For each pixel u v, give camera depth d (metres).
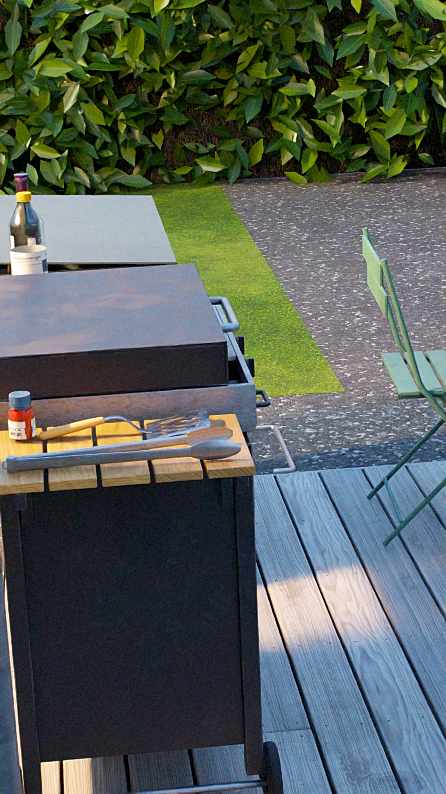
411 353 4.398
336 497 4.967
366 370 6.206
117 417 2.923
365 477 5.173
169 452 2.782
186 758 3.549
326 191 9.600
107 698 3.190
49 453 2.793
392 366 4.673
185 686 3.201
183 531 3.103
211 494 3.087
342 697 3.778
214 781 3.455
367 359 6.341
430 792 3.379
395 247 8.145
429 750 3.538
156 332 3.105
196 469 2.755
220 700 3.218
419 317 6.889
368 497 4.922
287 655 4.052
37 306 3.329
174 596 3.141
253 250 8.200
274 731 3.648
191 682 3.200
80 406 3.032
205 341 3.032
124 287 3.450
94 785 3.460
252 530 3.105
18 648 3.125
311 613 4.207
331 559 4.527
